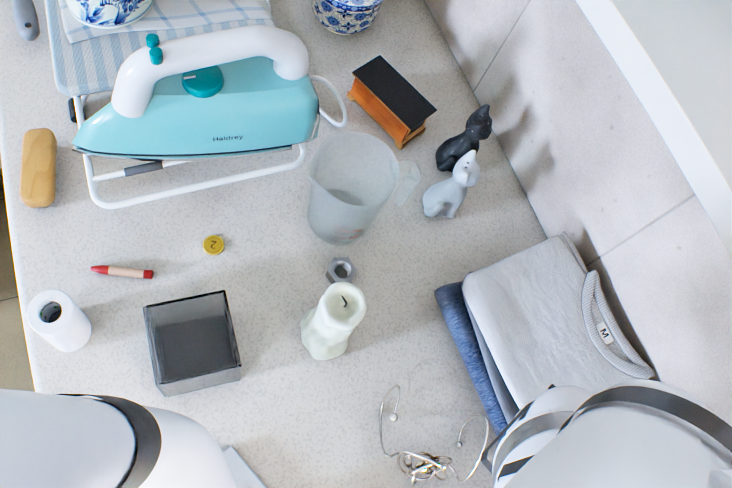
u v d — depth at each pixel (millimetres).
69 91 576
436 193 676
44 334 476
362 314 516
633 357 599
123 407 201
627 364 593
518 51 692
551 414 290
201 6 658
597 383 574
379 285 653
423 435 593
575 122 632
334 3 727
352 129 734
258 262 630
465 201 729
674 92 245
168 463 232
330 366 601
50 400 158
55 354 539
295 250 646
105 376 542
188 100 524
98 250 593
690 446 141
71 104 639
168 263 605
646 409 164
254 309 607
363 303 521
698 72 257
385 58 799
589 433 151
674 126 247
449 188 662
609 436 146
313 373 593
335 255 655
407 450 537
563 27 609
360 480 559
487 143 777
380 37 814
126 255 598
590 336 598
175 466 241
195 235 626
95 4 578
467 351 600
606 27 269
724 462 142
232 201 653
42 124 636
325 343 566
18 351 1330
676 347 567
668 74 250
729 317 497
